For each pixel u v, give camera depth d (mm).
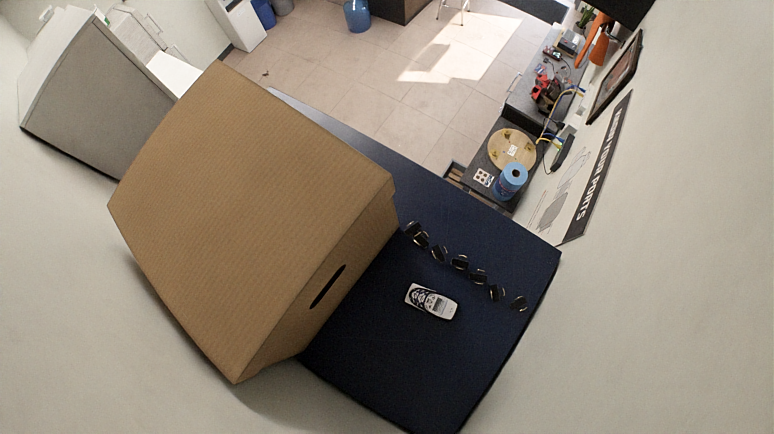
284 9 2939
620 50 962
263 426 308
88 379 155
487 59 2806
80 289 235
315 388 508
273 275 338
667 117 395
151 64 901
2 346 75
